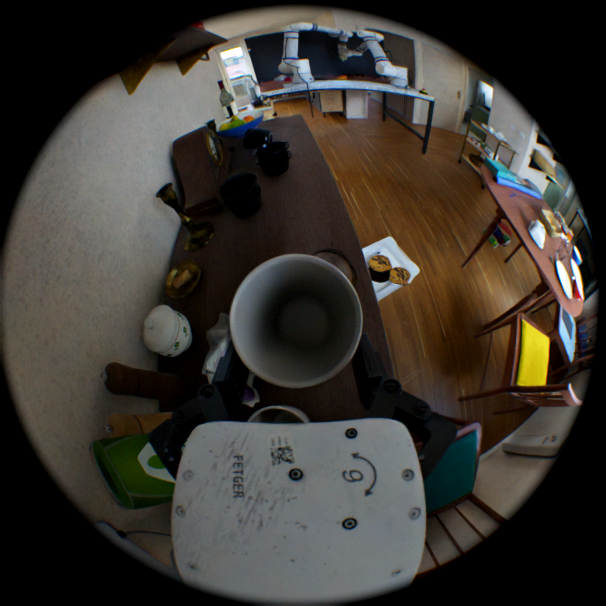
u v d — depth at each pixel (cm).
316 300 21.6
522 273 109.5
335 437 7.2
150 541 10.1
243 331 14.4
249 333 15.4
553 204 102.1
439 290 119.7
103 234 25.7
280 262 13.3
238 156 63.8
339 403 30.5
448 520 31.8
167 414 29.0
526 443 37.6
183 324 34.0
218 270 43.4
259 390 33.0
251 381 30.0
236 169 59.5
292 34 56.2
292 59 88.5
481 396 70.6
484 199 145.6
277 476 5.7
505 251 120.4
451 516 33.4
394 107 256.4
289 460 6.3
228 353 12.6
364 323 34.7
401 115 248.1
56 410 10.4
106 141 19.0
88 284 22.5
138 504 7.9
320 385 32.0
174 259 47.4
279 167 49.9
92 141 14.8
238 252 44.4
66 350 16.1
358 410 29.6
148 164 36.4
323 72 154.0
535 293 52.6
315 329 21.6
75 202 16.8
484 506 22.0
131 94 17.5
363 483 5.2
